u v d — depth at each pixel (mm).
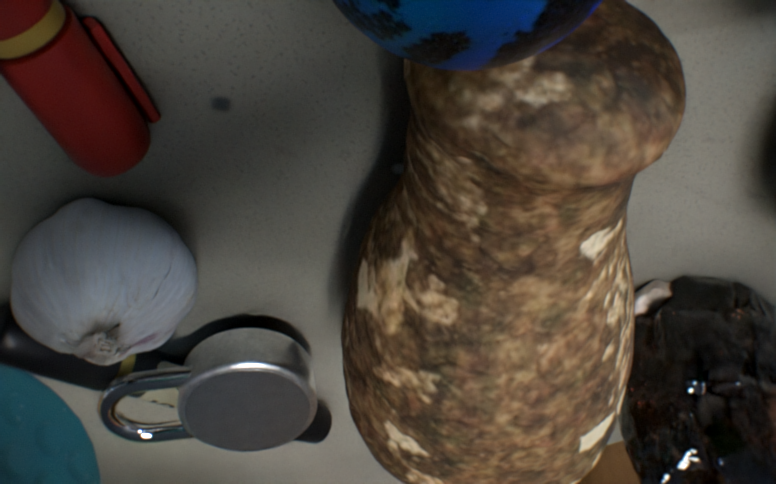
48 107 193
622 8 185
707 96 242
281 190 254
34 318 229
